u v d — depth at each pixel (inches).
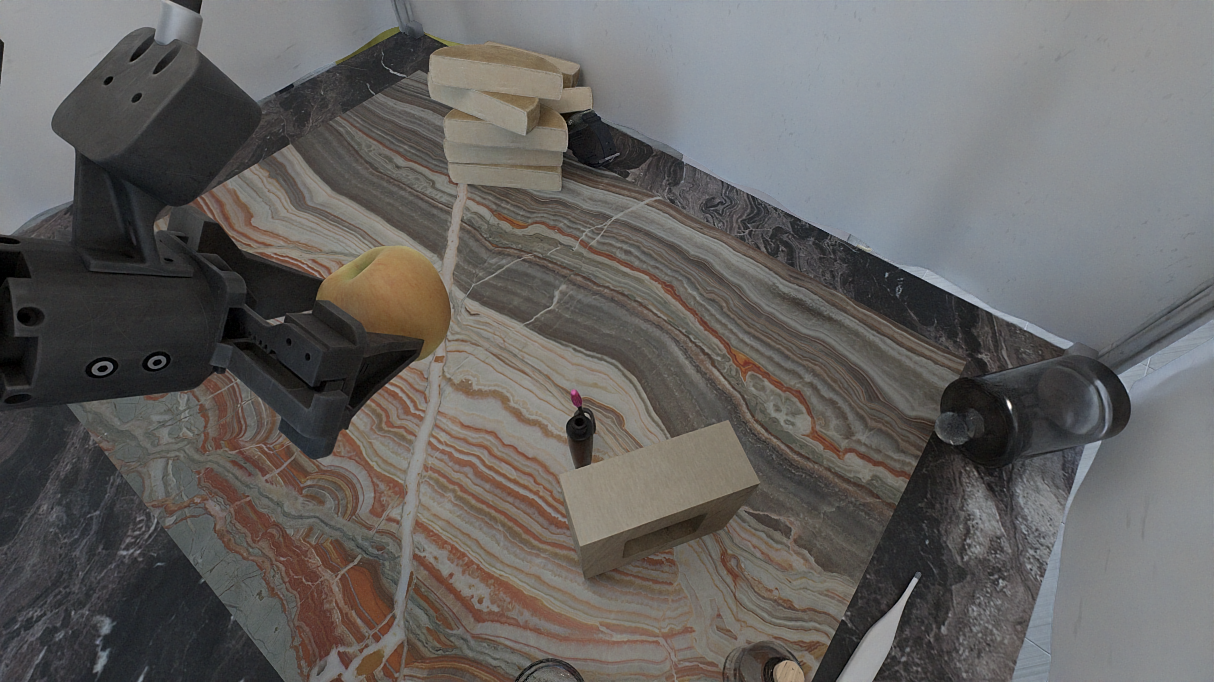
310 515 17.50
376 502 17.73
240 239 24.16
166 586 16.41
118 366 7.10
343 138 28.09
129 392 7.57
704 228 24.58
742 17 20.78
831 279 23.06
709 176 26.64
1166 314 17.81
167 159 6.65
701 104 24.74
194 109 6.64
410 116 29.13
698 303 22.23
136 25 24.26
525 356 20.82
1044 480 18.26
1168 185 16.17
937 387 20.10
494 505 17.68
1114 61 15.19
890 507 17.67
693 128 25.99
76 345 6.62
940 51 17.62
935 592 16.35
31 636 15.68
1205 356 17.27
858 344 21.14
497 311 22.00
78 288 6.66
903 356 20.85
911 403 19.74
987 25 16.28
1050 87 16.47
